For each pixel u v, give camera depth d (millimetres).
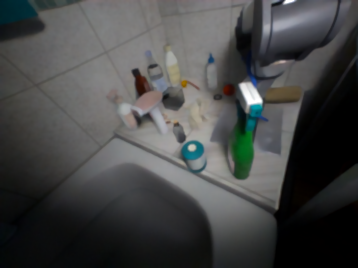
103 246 712
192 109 576
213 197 428
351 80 496
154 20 719
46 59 454
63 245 577
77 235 607
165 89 758
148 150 595
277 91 570
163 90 753
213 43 694
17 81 423
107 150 645
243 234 360
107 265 721
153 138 606
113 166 588
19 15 350
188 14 668
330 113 589
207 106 677
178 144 558
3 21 336
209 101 702
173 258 687
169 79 843
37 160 501
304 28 199
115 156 612
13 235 475
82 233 621
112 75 620
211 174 451
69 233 580
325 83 585
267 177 414
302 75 602
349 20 462
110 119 665
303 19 195
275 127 514
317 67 564
